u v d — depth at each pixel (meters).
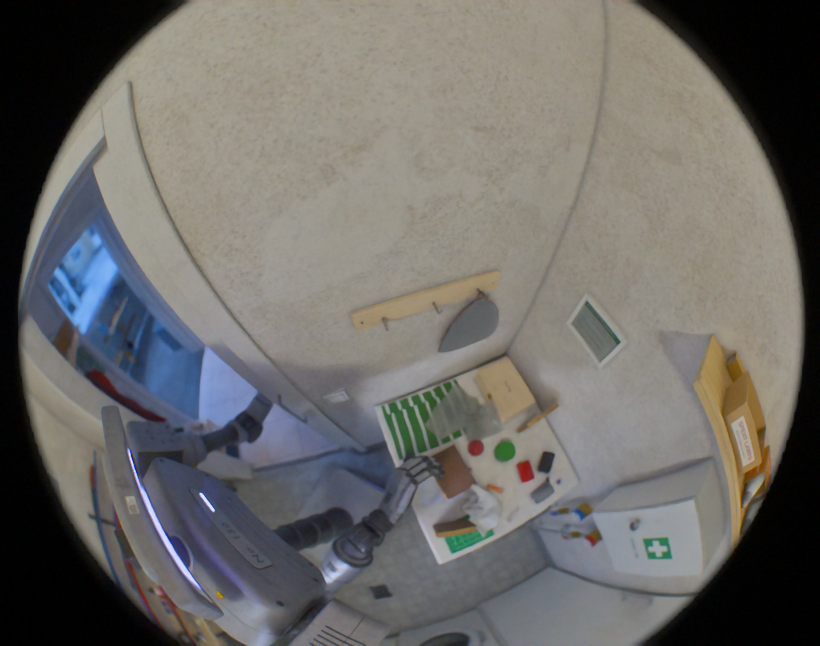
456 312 0.706
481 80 0.239
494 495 0.757
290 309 0.466
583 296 0.591
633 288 0.430
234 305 0.395
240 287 0.375
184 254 0.264
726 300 0.174
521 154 0.371
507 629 0.458
